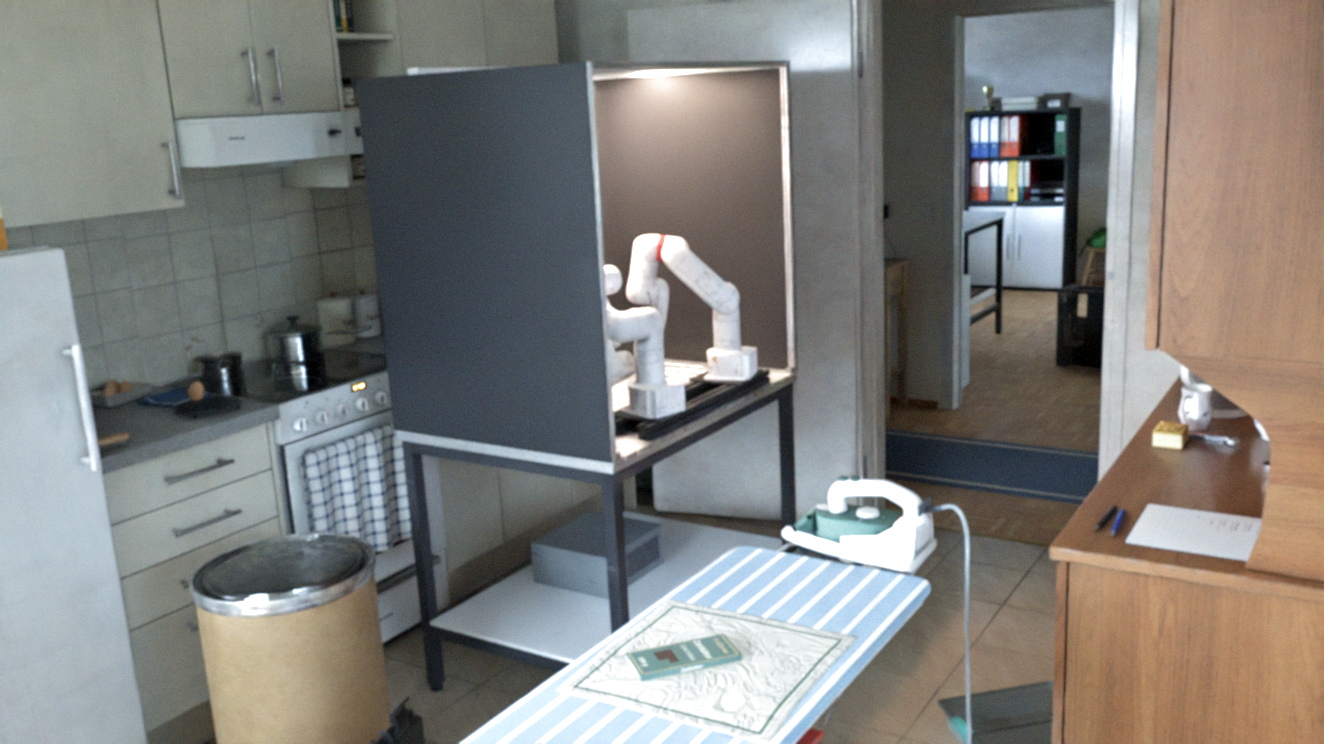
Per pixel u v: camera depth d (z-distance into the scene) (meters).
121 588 2.851
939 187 5.919
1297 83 1.730
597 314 2.795
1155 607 1.995
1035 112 9.090
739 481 4.688
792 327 3.671
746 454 4.650
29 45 2.866
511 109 2.799
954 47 5.711
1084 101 9.261
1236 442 2.568
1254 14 1.740
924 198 5.974
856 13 4.133
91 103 3.012
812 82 4.217
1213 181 1.820
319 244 4.092
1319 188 1.745
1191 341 1.889
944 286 6.007
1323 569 1.858
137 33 3.104
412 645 3.764
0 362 2.556
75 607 2.750
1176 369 3.865
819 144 4.261
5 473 2.585
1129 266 3.873
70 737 2.766
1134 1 3.678
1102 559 2.014
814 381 4.479
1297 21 1.713
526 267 2.882
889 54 5.906
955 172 5.860
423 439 3.228
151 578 2.991
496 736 1.532
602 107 3.901
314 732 2.652
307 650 2.610
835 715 3.211
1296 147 1.749
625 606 3.001
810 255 4.369
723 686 1.630
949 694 3.289
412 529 3.350
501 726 1.556
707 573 2.019
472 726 3.252
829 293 4.378
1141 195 3.804
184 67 3.230
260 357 3.887
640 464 3.006
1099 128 9.245
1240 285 1.832
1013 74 9.508
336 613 2.641
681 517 4.782
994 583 3.998
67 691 2.750
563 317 2.853
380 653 2.812
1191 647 1.977
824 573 1.993
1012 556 4.217
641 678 1.653
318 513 3.316
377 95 3.027
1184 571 1.944
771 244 3.669
